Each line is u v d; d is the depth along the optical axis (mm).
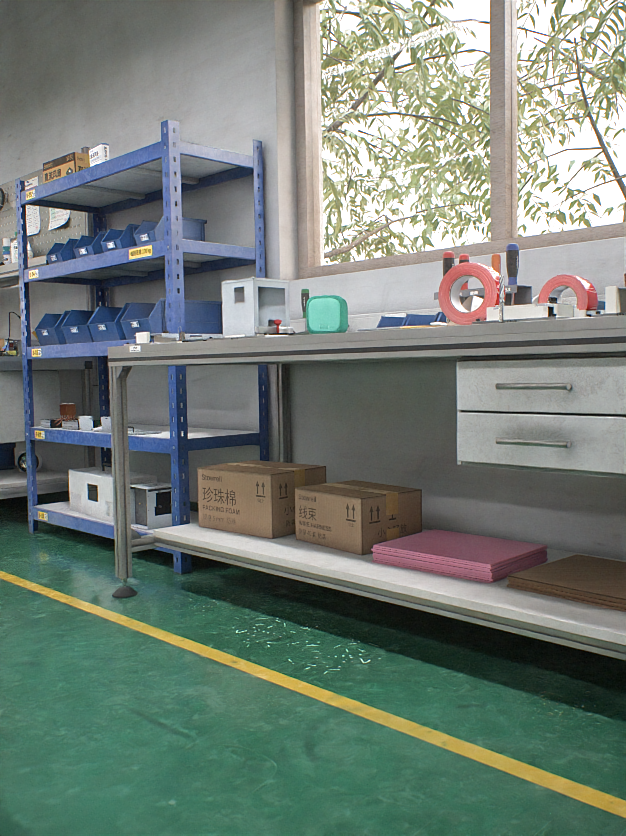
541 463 1586
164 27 3604
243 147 3276
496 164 2576
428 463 2707
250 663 2049
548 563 2058
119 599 2652
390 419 2812
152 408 3831
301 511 2518
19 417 3879
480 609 1835
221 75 3348
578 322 1504
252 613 2471
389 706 1775
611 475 1507
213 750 1585
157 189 3611
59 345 3508
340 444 2986
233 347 2208
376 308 2830
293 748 1587
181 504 2952
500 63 2547
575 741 1595
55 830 1320
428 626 2316
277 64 3126
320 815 1348
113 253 3168
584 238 2383
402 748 1579
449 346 1709
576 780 1446
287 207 3182
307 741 1614
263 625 2353
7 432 3841
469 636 2224
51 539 3635
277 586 2773
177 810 1372
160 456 3806
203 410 3555
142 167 3219
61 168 3621
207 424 3540
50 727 1703
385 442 2834
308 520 2494
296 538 2545
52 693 1883
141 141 3776
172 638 2252
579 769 1485
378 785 1441
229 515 2682
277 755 1559
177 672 1999
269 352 2106
